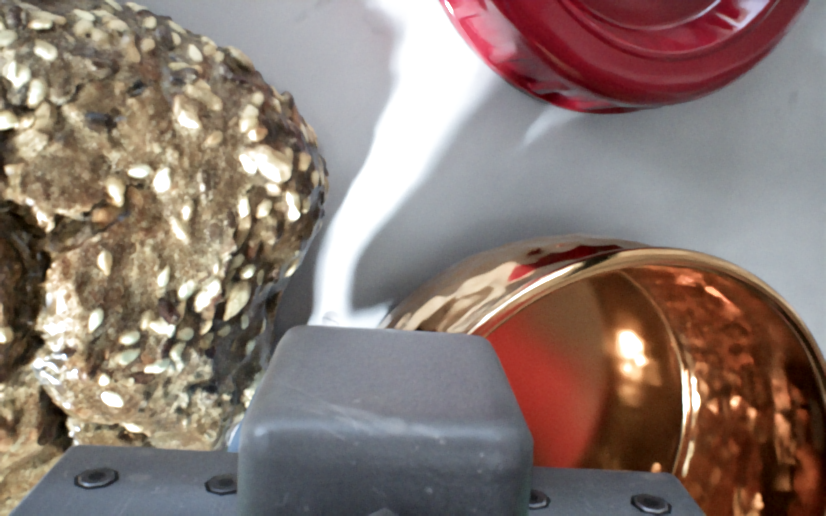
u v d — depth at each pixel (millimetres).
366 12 172
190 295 138
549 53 164
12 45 120
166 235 132
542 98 188
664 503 88
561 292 202
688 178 213
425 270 188
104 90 127
